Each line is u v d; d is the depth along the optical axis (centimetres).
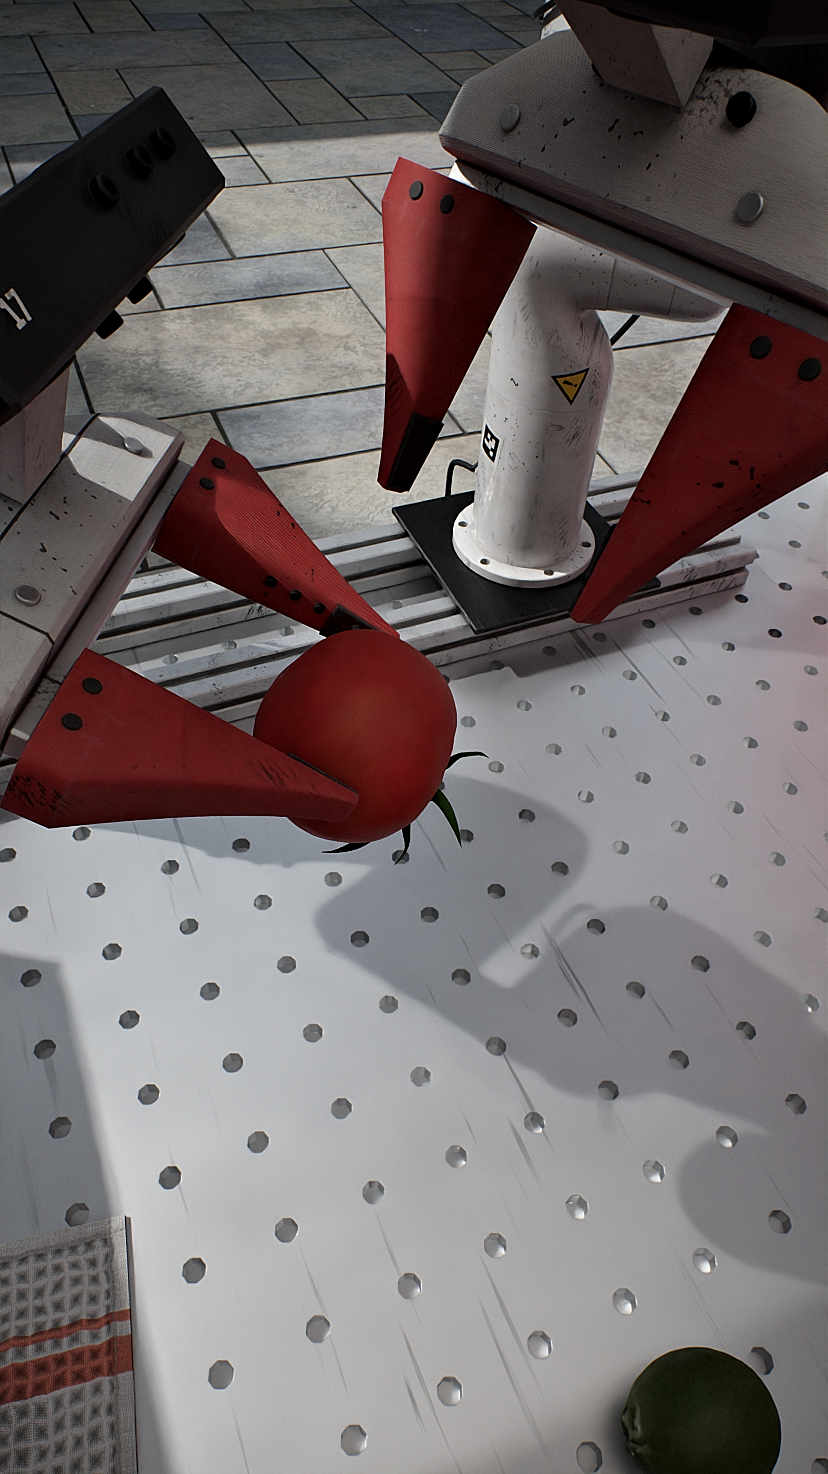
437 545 86.8
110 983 62.5
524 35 493.4
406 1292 52.8
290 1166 55.6
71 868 68.0
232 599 83.4
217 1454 46.7
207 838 70.3
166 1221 53.4
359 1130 57.2
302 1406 48.2
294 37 469.5
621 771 76.5
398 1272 52.3
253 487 30.8
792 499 102.7
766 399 21.1
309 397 251.7
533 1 541.2
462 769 75.8
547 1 60.0
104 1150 55.7
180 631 83.6
